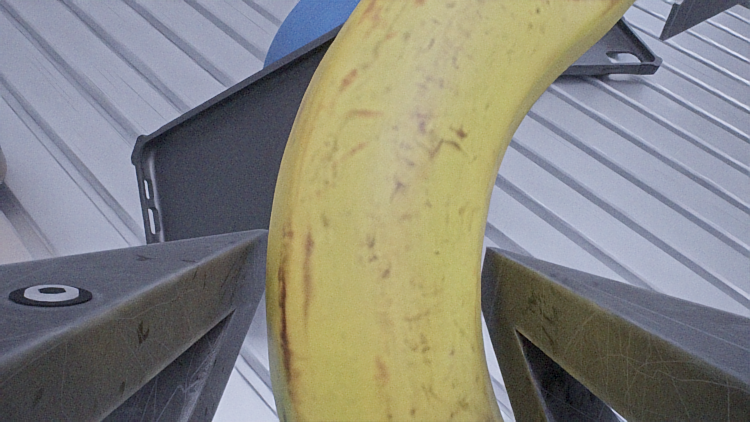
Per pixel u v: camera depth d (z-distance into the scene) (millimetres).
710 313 61
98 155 348
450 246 83
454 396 81
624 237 360
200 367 76
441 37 84
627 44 510
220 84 408
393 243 80
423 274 81
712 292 339
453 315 83
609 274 338
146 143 293
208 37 444
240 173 267
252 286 92
